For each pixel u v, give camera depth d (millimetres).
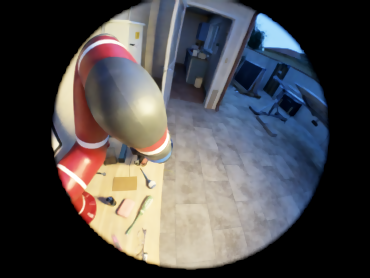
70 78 553
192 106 3192
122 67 143
